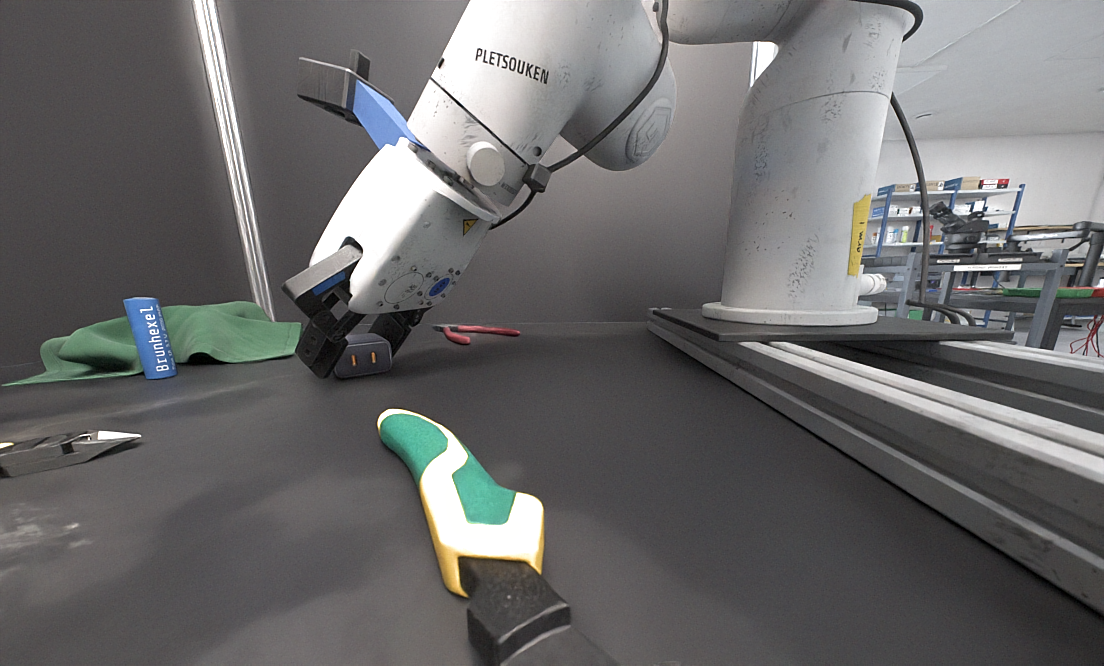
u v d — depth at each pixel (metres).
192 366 0.318
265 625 0.076
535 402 0.209
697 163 0.512
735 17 0.249
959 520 0.100
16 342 0.337
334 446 0.158
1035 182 4.699
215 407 0.211
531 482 0.127
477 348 0.377
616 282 0.558
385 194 0.192
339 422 0.185
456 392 0.230
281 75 0.526
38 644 0.073
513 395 0.222
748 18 0.250
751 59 0.478
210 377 0.279
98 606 0.081
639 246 0.543
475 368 0.292
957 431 0.100
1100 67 3.097
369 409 0.203
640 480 0.127
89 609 0.080
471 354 0.347
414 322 0.308
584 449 0.151
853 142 0.233
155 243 0.451
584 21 0.165
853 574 0.086
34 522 0.110
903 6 0.213
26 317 0.343
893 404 0.120
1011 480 0.088
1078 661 0.066
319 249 0.211
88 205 0.388
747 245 0.278
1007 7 2.368
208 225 0.517
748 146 0.270
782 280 0.262
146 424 0.187
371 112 0.221
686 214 0.528
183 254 0.484
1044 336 1.217
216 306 0.373
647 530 0.102
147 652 0.071
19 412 0.208
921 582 0.083
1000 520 0.090
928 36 2.646
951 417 0.104
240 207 0.560
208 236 0.517
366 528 0.105
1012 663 0.066
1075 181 4.668
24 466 0.138
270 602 0.081
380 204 0.193
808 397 0.170
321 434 0.170
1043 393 0.173
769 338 0.225
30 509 0.117
